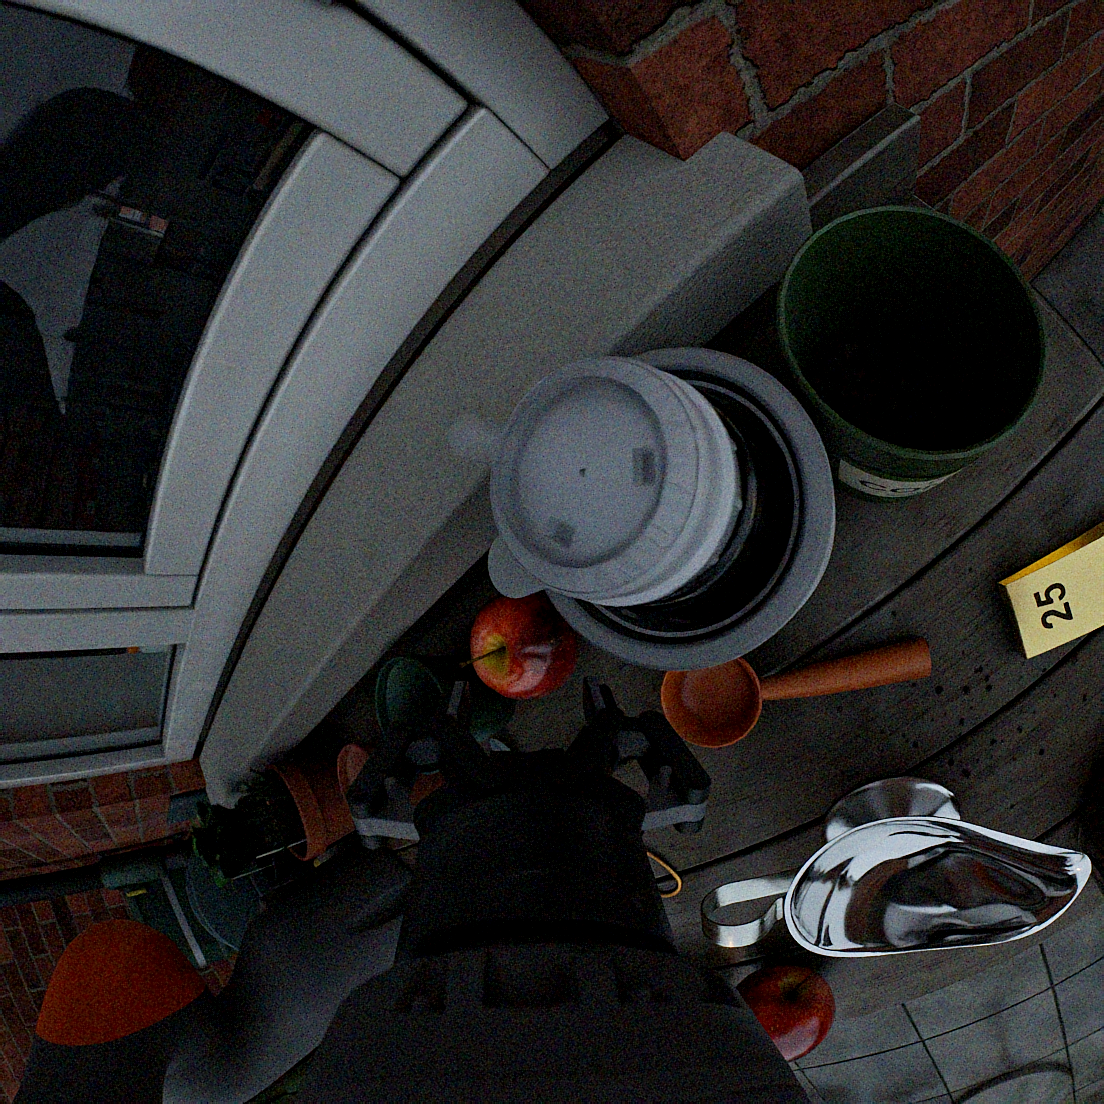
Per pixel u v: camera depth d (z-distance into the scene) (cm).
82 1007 9.9
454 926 7.4
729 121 14.6
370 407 30.4
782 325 13.6
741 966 24.3
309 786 40.1
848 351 20.3
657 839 29.0
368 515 26.8
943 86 13.6
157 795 49.1
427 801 14.2
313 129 12.6
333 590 29.0
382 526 25.9
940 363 18.1
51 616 20.4
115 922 20.5
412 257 19.3
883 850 18.8
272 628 35.4
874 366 22.1
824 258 13.9
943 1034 55.5
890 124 14.4
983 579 19.0
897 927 15.0
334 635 28.9
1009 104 15.0
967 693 19.0
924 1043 58.0
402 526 24.9
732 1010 5.1
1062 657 15.7
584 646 33.0
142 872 66.5
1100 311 52.4
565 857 9.3
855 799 21.7
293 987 27.1
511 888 8.2
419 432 24.4
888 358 21.6
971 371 15.3
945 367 17.9
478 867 9.0
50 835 37.4
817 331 18.6
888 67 12.4
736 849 25.9
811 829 23.4
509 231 24.0
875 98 14.5
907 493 17.8
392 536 25.3
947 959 16.1
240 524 27.4
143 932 21.6
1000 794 16.9
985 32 8.8
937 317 15.4
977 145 19.5
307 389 22.5
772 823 24.8
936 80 13.2
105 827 48.7
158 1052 11.8
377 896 40.1
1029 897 10.3
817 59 11.9
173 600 29.0
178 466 20.9
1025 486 17.5
